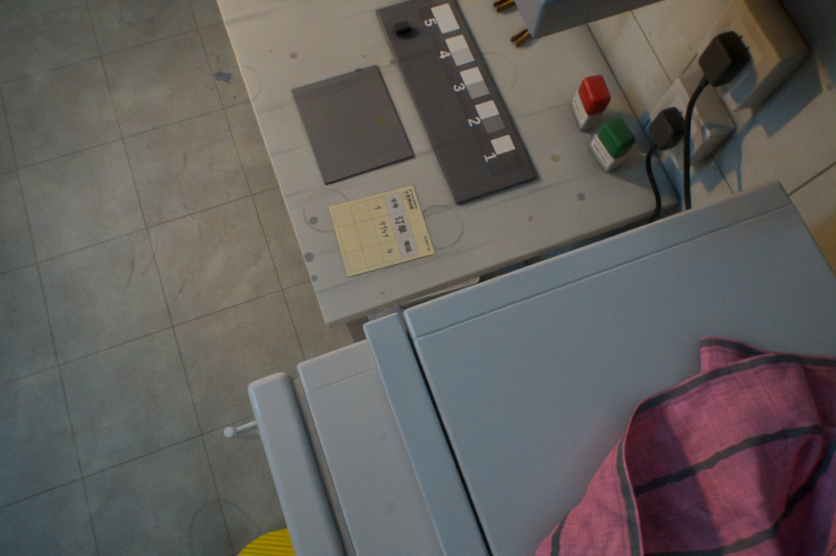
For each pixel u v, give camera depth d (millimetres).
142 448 1468
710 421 400
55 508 1424
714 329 436
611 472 372
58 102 1729
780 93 593
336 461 661
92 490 1438
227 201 1658
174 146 1700
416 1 889
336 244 785
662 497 399
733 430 387
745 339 435
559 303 438
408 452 408
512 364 424
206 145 1704
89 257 1601
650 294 442
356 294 766
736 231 458
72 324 1549
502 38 882
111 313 1560
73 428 1476
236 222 1641
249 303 1578
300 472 660
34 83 1744
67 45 1783
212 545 1411
